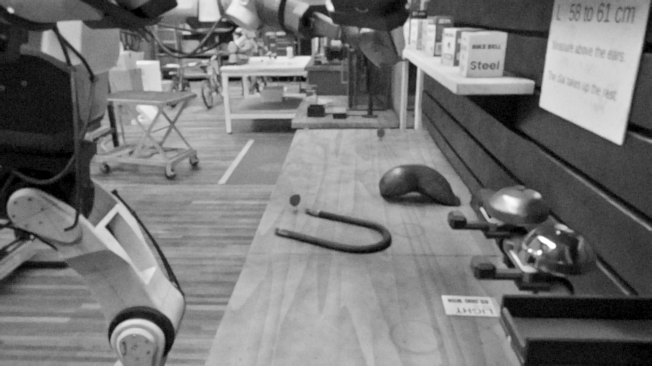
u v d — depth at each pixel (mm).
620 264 483
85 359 1857
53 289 2338
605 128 505
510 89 693
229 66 5208
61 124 857
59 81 821
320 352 585
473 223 401
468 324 632
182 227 2994
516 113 774
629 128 483
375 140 1541
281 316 656
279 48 8877
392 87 2961
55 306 2200
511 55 798
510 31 842
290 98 6032
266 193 3534
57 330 2031
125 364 1026
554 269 315
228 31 1148
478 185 991
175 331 1060
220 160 4351
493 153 893
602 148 517
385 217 965
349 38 725
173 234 2900
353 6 645
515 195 397
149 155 4079
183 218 3126
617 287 488
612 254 497
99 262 981
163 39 9650
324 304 681
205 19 1120
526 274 323
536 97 694
